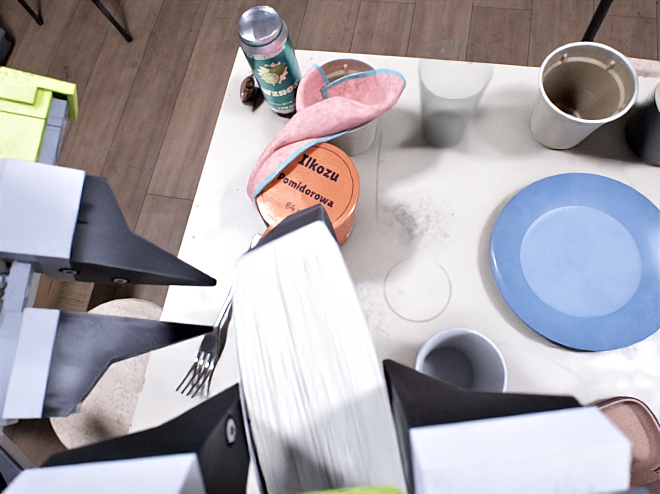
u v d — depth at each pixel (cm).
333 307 12.1
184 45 156.7
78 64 161.7
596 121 41.1
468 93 53.2
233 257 51.7
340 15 150.5
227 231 52.7
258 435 12.4
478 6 143.7
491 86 53.0
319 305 12.0
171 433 10.2
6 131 17.7
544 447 7.7
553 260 46.0
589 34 79.9
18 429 126.3
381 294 48.0
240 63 59.3
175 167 143.1
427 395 10.7
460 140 51.6
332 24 149.9
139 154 146.5
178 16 161.0
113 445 9.9
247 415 13.1
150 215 139.5
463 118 52.4
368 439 12.6
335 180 40.9
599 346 42.0
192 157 143.2
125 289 133.7
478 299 46.4
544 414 8.5
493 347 36.4
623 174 47.8
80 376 15.7
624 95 43.1
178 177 141.9
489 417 9.1
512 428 8.3
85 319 16.3
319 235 11.8
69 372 15.5
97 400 78.0
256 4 157.2
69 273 18.1
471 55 138.9
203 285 20.5
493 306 46.0
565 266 45.6
